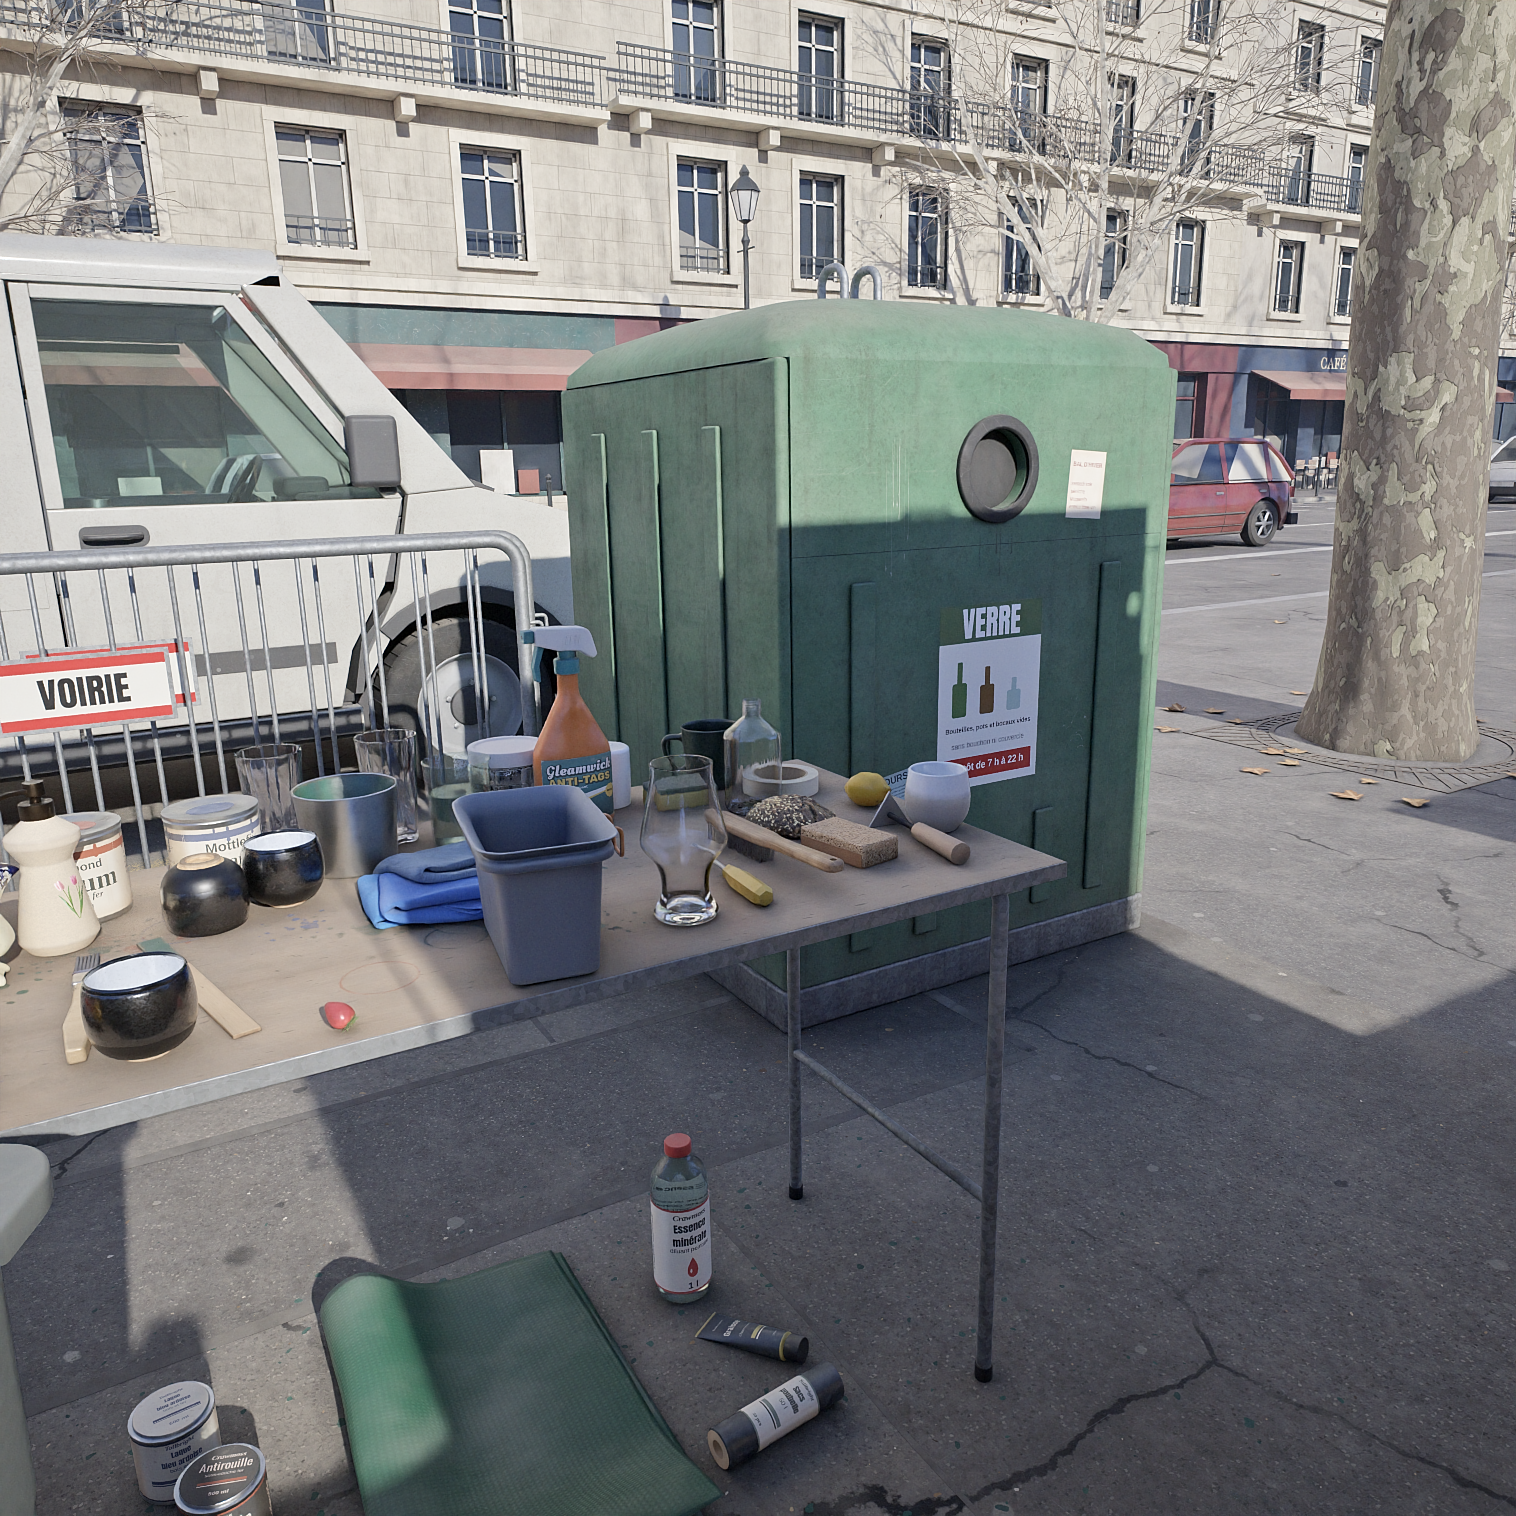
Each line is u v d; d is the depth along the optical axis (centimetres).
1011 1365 163.5
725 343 240.1
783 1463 148.3
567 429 314.3
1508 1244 186.2
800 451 228.7
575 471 313.8
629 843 149.6
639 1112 228.7
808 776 169.9
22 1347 170.5
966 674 262.4
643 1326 172.2
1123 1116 224.1
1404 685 471.9
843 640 243.4
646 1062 247.6
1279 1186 202.0
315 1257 188.6
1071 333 262.7
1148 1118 223.3
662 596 278.2
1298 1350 165.2
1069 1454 148.8
